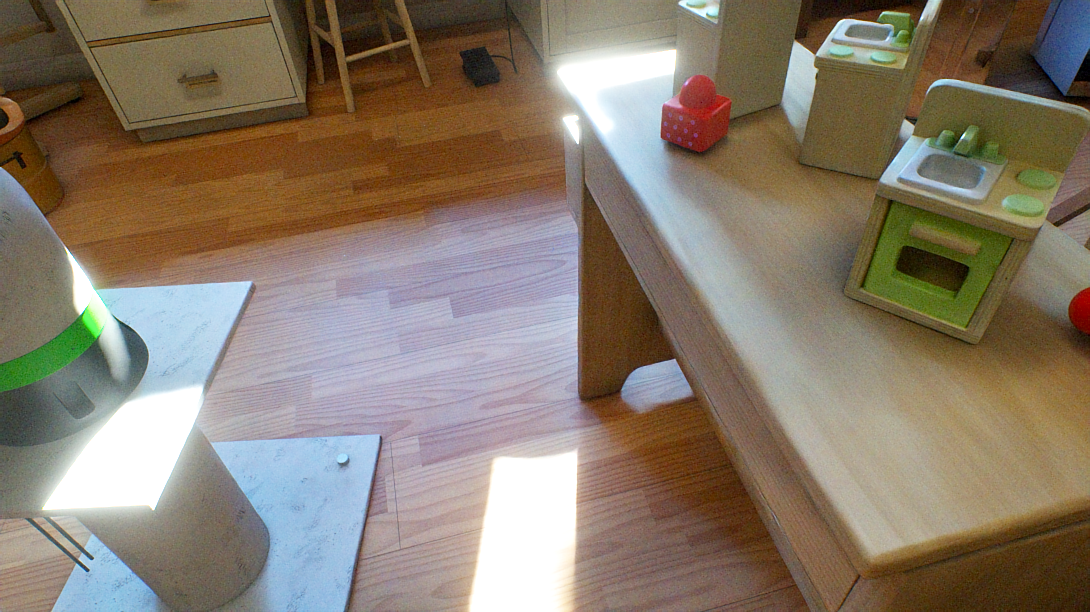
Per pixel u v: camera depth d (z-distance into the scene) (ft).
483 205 5.158
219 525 2.723
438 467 3.439
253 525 2.979
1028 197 1.196
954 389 1.287
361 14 7.689
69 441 2.065
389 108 6.469
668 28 6.626
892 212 1.315
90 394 2.083
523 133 5.948
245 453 3.528
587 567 3.004
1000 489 1.129
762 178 1.855
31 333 1.895
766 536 3.060
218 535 2.732
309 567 3.041
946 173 1.323
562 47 6.490
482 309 4.294
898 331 1.406
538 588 2.948
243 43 5.782
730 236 1.675
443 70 7.041
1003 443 1.194
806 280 1.539
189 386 2.202
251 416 3.764
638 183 1.875
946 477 1.152
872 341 1.390
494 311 4.273
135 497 1.902
